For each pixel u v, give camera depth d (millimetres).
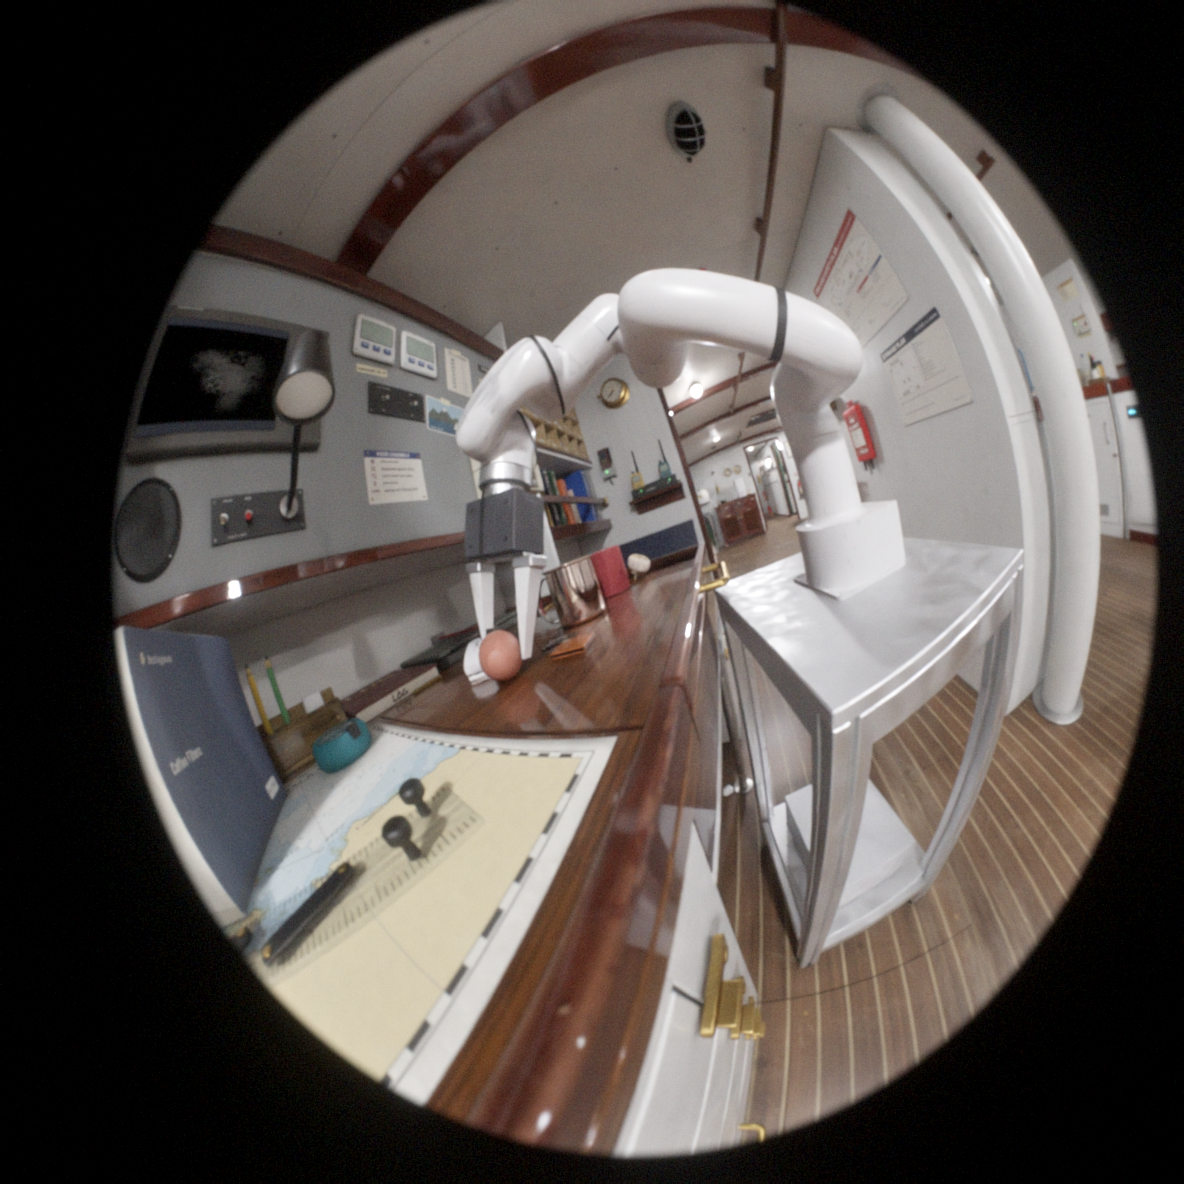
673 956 55
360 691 402
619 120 260
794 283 1097
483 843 95
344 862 55
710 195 584
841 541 282
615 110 225
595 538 1692
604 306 297
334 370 279
